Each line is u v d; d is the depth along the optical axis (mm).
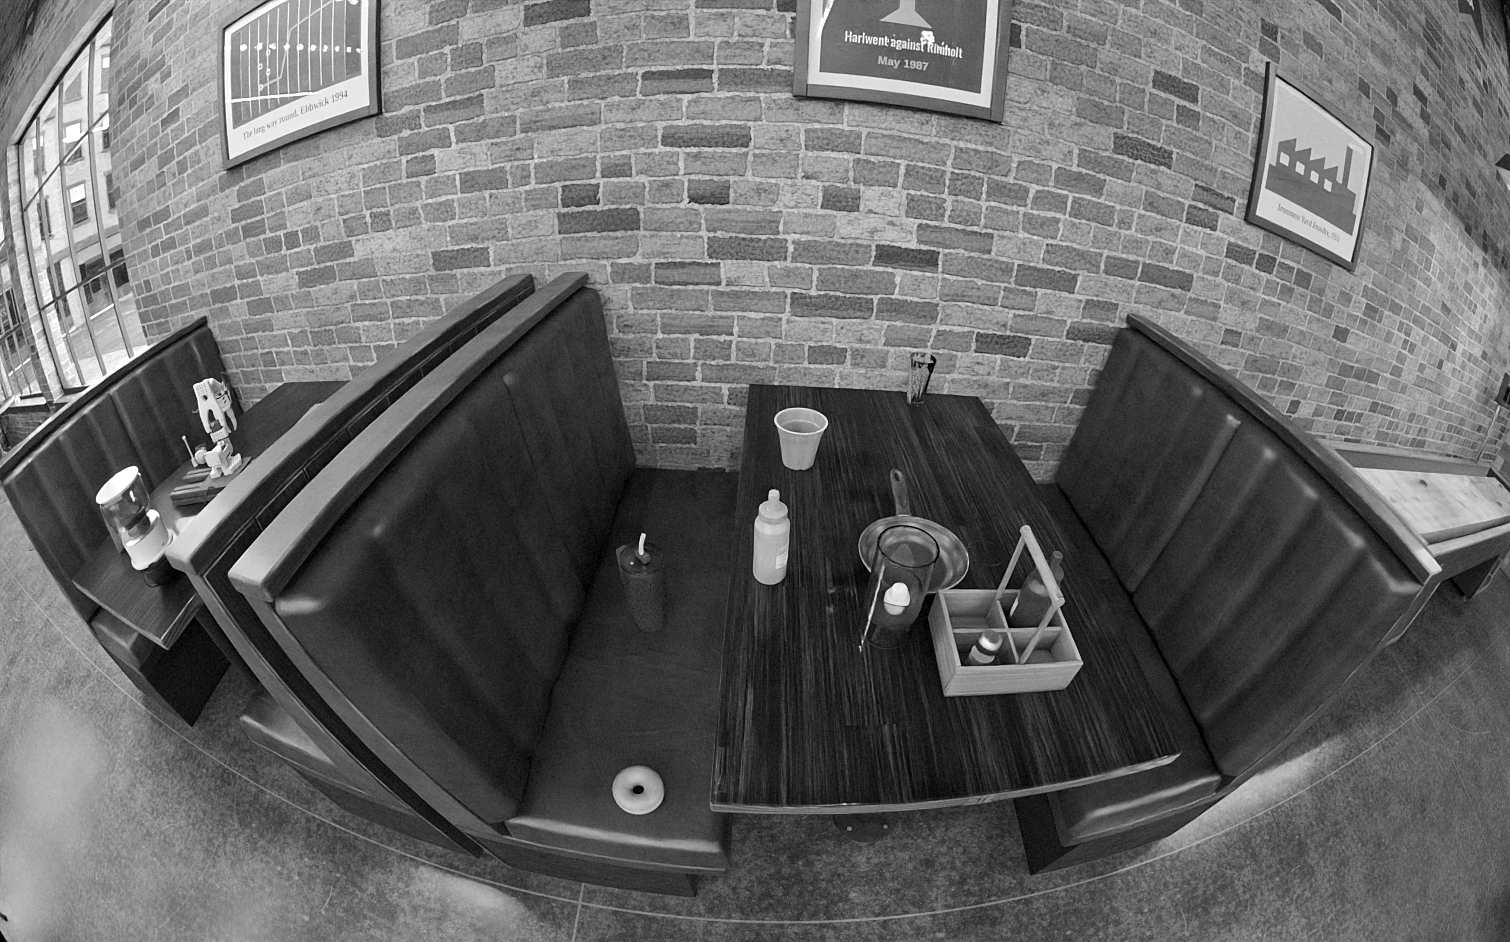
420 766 600
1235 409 949
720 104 1152
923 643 794
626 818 781
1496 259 848
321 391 1488
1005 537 1017
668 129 1186
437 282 1393
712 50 1074
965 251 1342
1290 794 957
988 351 1501
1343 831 744
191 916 453
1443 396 1405
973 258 1352
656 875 850
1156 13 889
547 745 885
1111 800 771
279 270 1322
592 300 1341
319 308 1414
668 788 841
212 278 1300
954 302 1425
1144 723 630
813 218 1313
